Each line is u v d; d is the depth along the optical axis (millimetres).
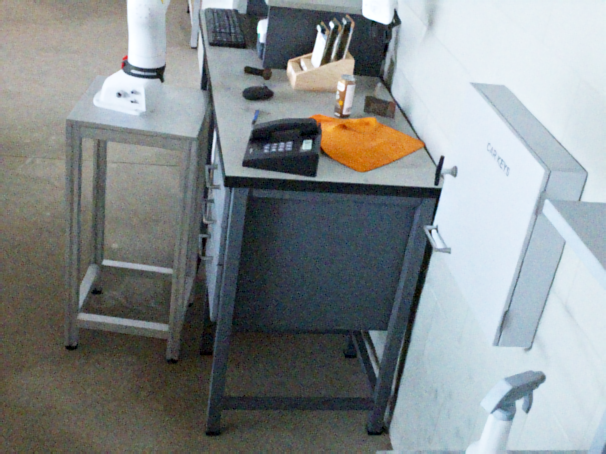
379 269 2571
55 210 3814
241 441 2739
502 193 1846
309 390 2998
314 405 2751
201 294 3410
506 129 1841
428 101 2622
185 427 2758
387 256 2552
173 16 6520
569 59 1782
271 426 2816
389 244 2532
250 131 2539
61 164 4199
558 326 1774
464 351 2255
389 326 2673
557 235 1747
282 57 3024
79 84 5108
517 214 1770
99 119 2618
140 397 2850
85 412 2755
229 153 2389
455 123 2395
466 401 2227
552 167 1683
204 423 2786
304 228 2463
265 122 2442
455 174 2110
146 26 2545
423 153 2574
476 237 1972
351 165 2426
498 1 2147
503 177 1845
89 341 3064
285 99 2800
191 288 3192
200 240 2670
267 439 2762
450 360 2348
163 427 2745
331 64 2862
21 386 2818
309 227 2463
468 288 2004
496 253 1862
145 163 4332
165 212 3933
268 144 2379
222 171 2332
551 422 1785
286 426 2826
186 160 2642
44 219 3736
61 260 3481
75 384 2861
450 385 2339
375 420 2815
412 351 2660
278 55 3018
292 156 2301
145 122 2646
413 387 2636
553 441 1773
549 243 1754
